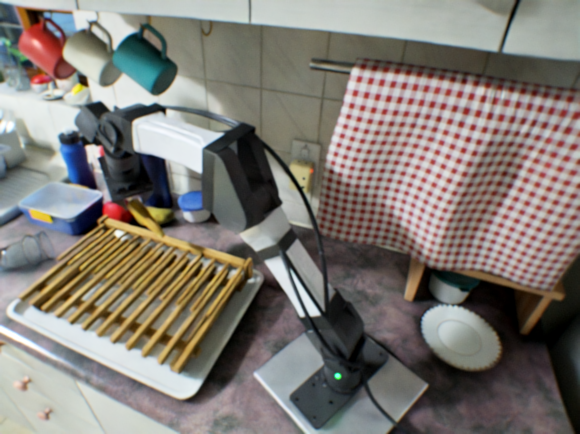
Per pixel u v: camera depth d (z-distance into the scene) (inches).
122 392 24.56
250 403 24.26
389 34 16.52
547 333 36.20
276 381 25.11
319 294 21.68
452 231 21.88
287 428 23.01
